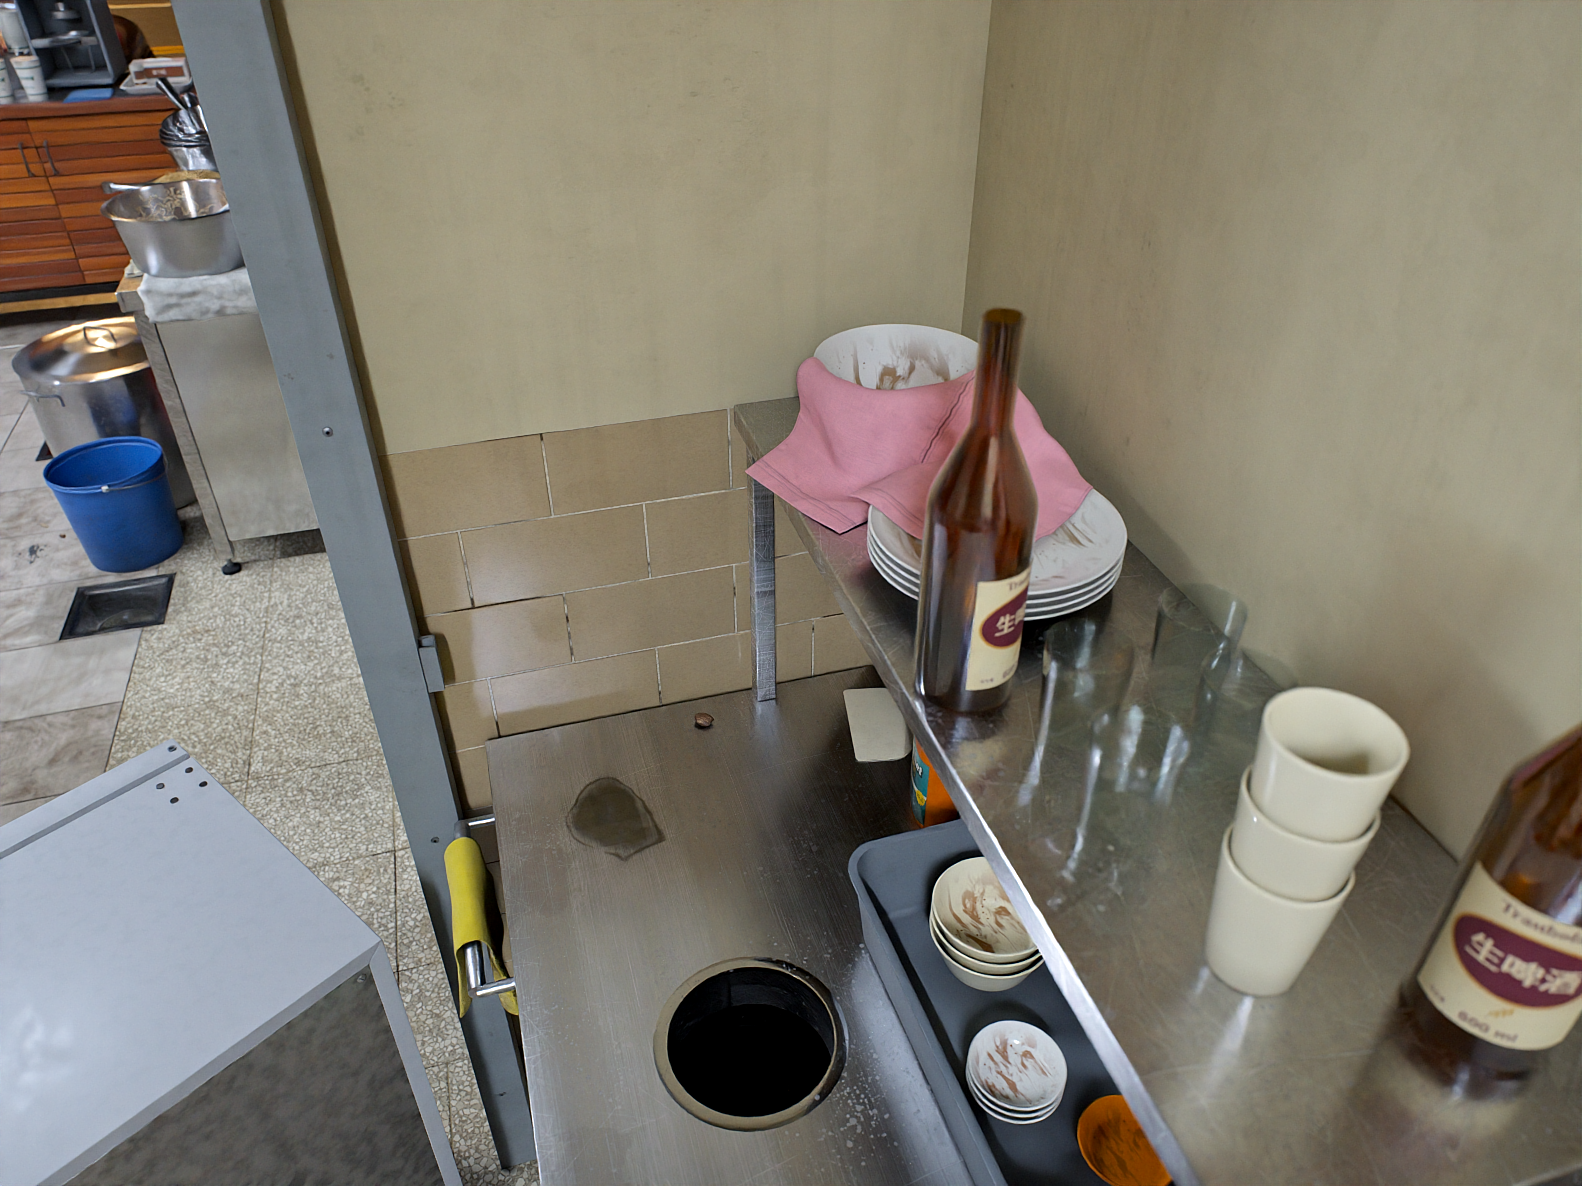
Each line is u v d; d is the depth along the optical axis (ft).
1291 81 2.382
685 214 3.635
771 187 3.666
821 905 3.840
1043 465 3.292
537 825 4.139
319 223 3.264
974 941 3.543
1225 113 2.595
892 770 4.366
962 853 3.758
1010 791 2.450
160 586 10.421
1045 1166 3.104
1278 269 2.515
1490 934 1.787
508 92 3.288
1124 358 3.164
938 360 3.759
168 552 10.603
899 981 3.215
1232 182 2.612
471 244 3.496
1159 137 2.844
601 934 3.745
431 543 4.028
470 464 3.902
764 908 3.830
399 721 4.149
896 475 3.258
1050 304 3.507
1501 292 1.990
